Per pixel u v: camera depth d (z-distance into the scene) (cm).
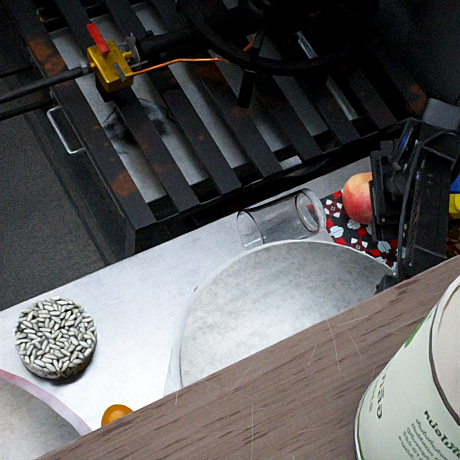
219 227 137.4
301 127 166.5
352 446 42.6
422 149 109.8
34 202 203.7
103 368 125.8
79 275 198.2
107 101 162.1
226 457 41.5
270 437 42.2
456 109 120.4
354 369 44.2
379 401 39.0
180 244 135.3
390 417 37.4
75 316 123.3
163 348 128.3
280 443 42.2
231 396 42.7
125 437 41.2
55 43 175.5
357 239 140.0
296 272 105.8
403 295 46.3
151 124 162.0
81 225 203.1
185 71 177.4
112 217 189.1
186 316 105.3
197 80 177.0
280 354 44.0
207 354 101.0
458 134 115.0
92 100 171.6
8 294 194.0
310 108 178.3
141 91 174.0
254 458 41.7
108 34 178.3
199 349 101.5
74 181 191.2
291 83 180.1
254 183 161.9
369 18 162.3
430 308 46.2
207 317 103.2
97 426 122.4
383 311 45.7
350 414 43.3
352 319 45.3
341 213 141.5
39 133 211.0
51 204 204.1
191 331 102.8
